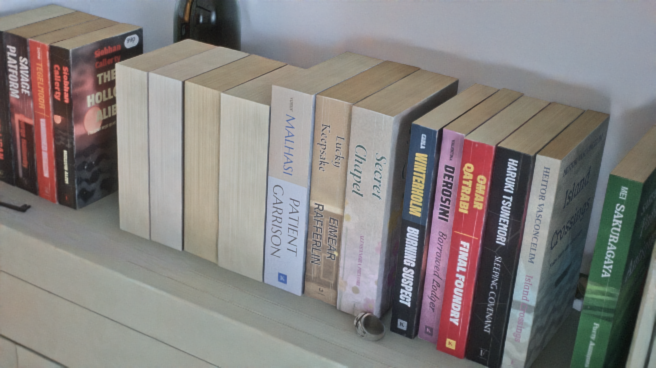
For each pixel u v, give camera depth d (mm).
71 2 1194
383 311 893
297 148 858
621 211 724
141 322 936
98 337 986
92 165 1042
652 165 739
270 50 1101
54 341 1027
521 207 761
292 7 1066
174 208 961
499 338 813
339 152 842
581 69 919
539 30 928
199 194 941
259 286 925
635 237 742
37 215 1024
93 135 1031
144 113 938
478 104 841
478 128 785
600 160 850
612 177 719
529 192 761
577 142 772
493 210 776
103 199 1069
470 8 957
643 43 880
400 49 1013
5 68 1025
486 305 809
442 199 803
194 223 958
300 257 898
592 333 771
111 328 970
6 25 1026
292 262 905
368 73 893
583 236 874
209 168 922
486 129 785
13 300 1042
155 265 948
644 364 666
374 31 1022
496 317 808
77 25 1042
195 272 942
